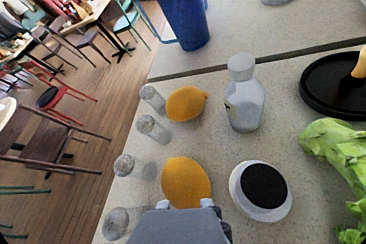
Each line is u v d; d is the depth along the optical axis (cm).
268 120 26.7
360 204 11.6
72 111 240.3
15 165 224.7
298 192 20.4
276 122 26.0
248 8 45.4
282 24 36.7
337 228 15.8
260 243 19.4
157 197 27.7
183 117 29.4
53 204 156.7
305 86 24.4
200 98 28.9
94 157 167.7
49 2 399.0
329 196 19.1
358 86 21.8
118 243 26.4
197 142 30.0
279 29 36.3
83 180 157.0
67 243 128.4
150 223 5.0
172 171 21.7
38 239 142.1
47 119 118.5
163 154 31.7
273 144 24.5
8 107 135.7
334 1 34.0
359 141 15.8
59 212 148.4
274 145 24.4
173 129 33.9
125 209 21.0
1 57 299.7
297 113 25.4
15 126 99.4
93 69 290.8
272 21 38.6
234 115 22.2
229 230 9.6
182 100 28.1
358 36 27.9
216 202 23.6
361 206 11.5
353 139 16.1
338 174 19.8
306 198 19.8
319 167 20.9
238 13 46.1
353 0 32.1
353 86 22.0
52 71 356.6
